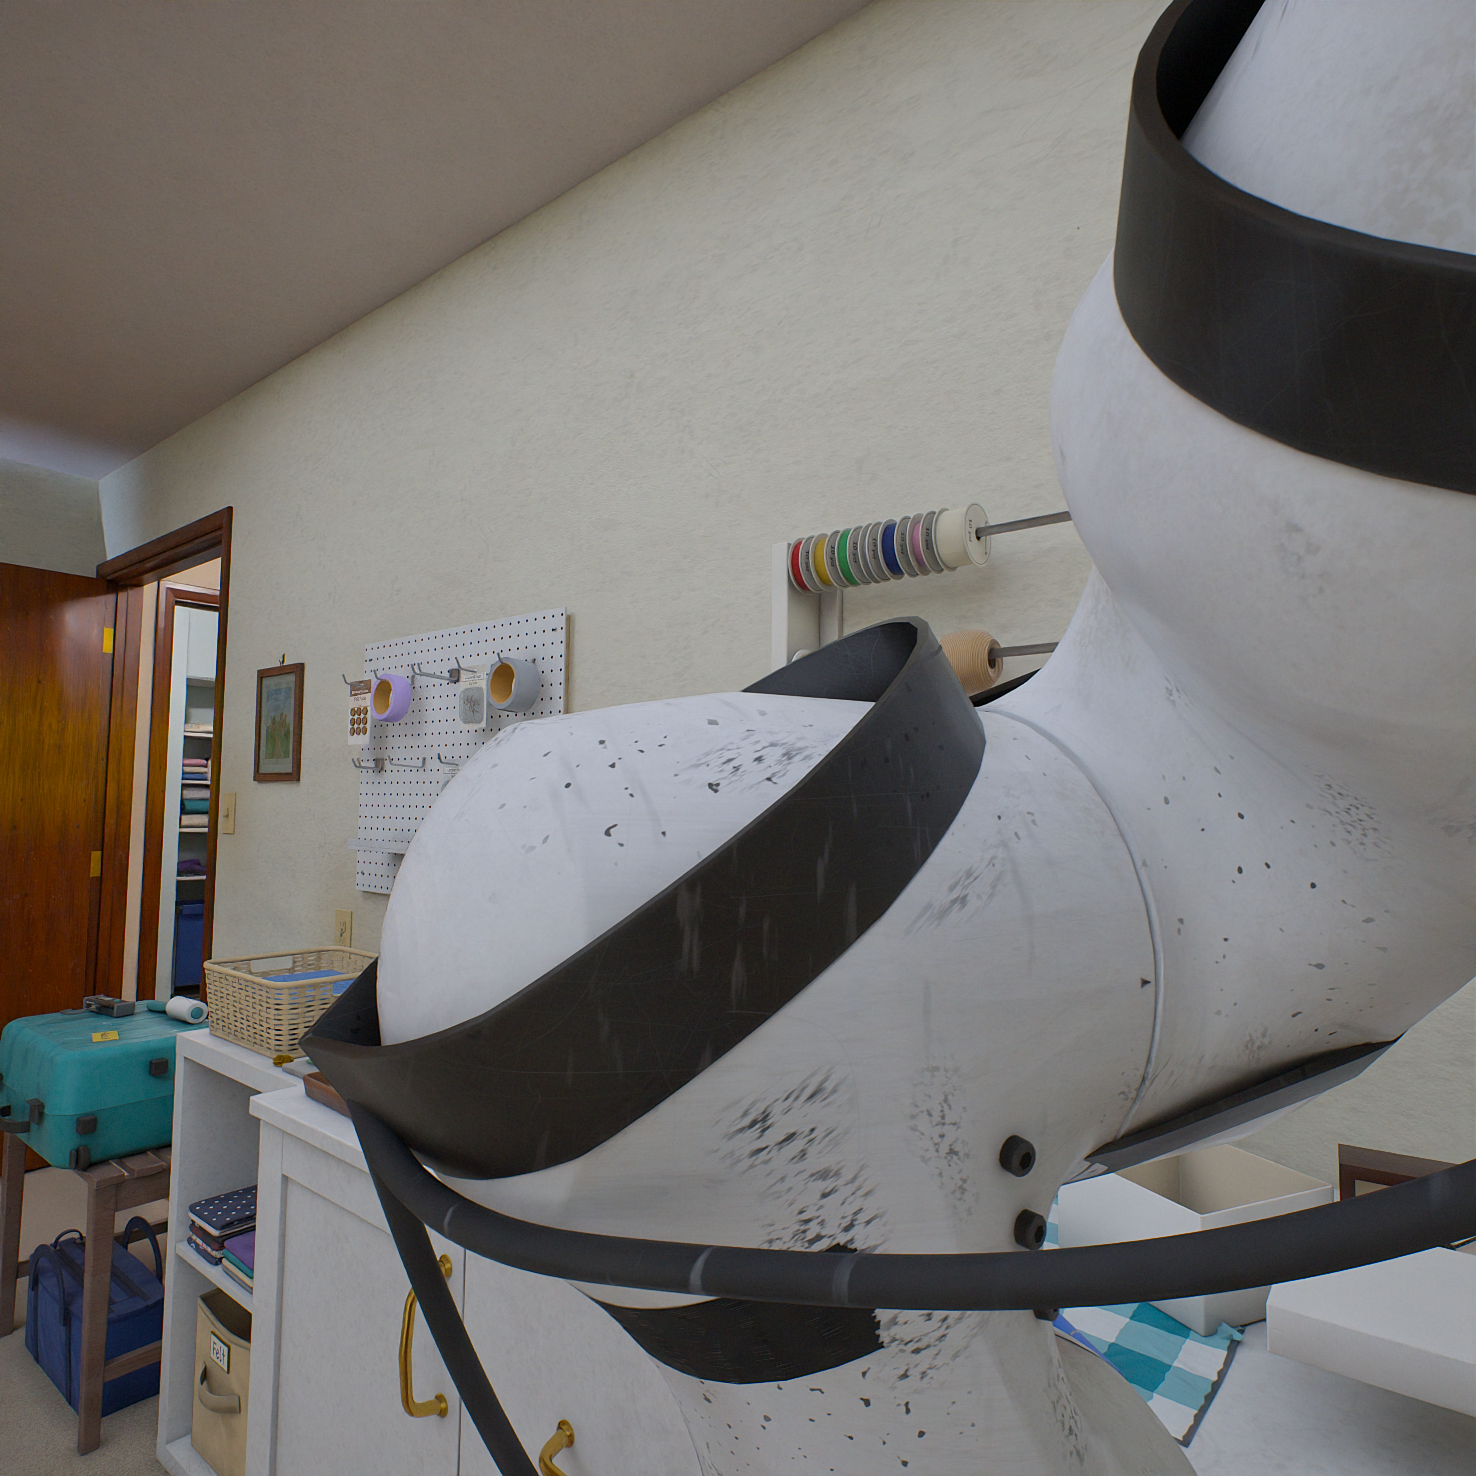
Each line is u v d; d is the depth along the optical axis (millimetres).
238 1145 1885
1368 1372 505
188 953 5848
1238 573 111
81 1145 1852
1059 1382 163
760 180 1485
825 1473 158
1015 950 158
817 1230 144
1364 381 91
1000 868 162
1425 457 92
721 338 1519
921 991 148
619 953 130
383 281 2121
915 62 1313
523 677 1665
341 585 2273
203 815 5928
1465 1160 864
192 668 5869
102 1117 1876
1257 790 162
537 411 1818
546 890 137
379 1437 962
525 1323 816
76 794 3251
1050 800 178
